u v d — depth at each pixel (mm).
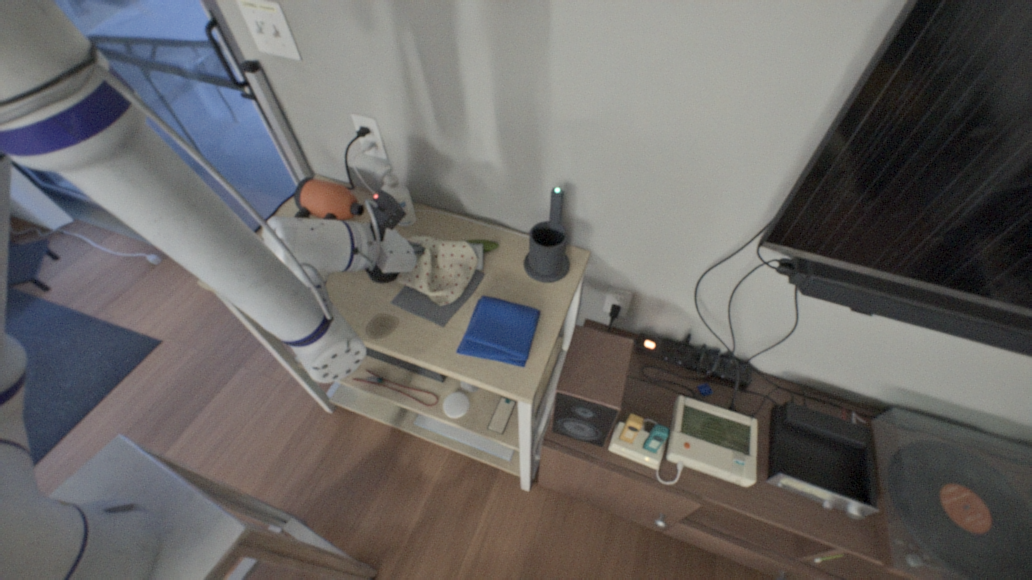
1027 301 719
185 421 1598
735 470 1013
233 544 684
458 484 1492
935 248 706
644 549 1388
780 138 741
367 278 1024
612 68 750
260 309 607
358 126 1056
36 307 1881
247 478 1483
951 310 775
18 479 542
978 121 559
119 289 1958
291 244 725
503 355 892
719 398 1183
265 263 577
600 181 937
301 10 875
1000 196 616
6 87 320
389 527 1405
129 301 1920
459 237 1117
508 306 952
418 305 979
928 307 781
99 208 2230
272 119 1100
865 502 979
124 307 1899
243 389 1682
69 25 349
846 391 1179
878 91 572
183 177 457
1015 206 619
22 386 591
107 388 1662
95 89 362
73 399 1631
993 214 637
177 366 1733
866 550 968
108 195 416
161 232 464
